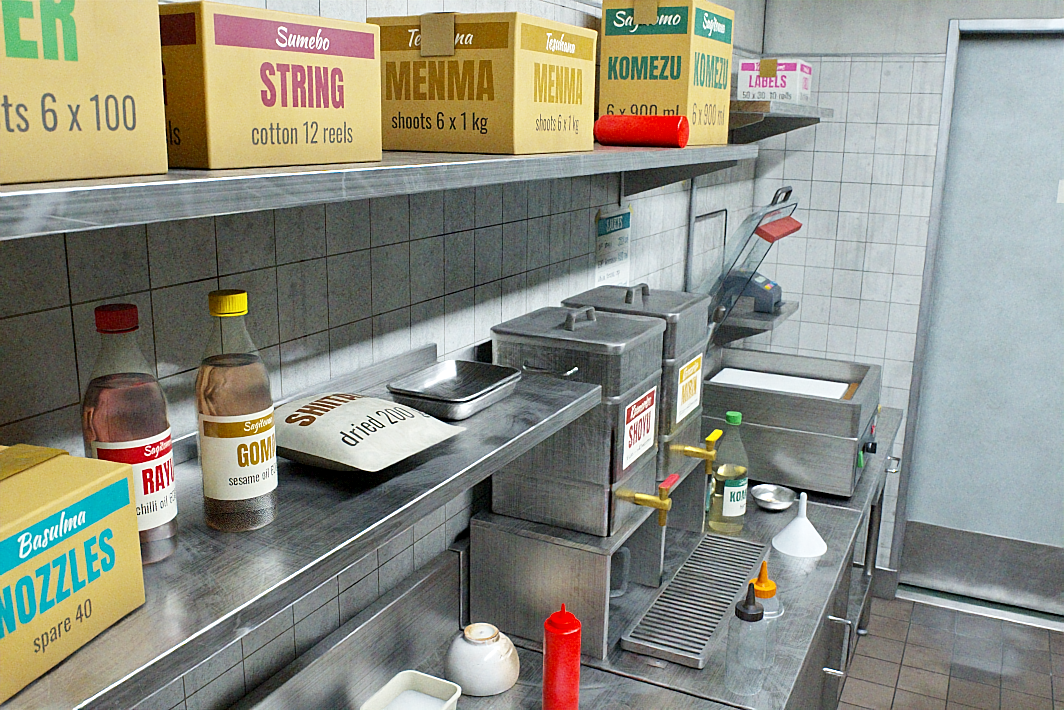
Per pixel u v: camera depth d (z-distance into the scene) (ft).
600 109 6.252
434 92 3.913
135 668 2.181
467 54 3.815
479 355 5.543
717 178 9.617
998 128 10.173
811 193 10.788
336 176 2.618
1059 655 10.106
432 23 3.843
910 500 11.411
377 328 4.586
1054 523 10.723
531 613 5.377
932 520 11.340
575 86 4.274
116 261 3.166
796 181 10.836
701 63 6.089
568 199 6.402
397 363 4.708
